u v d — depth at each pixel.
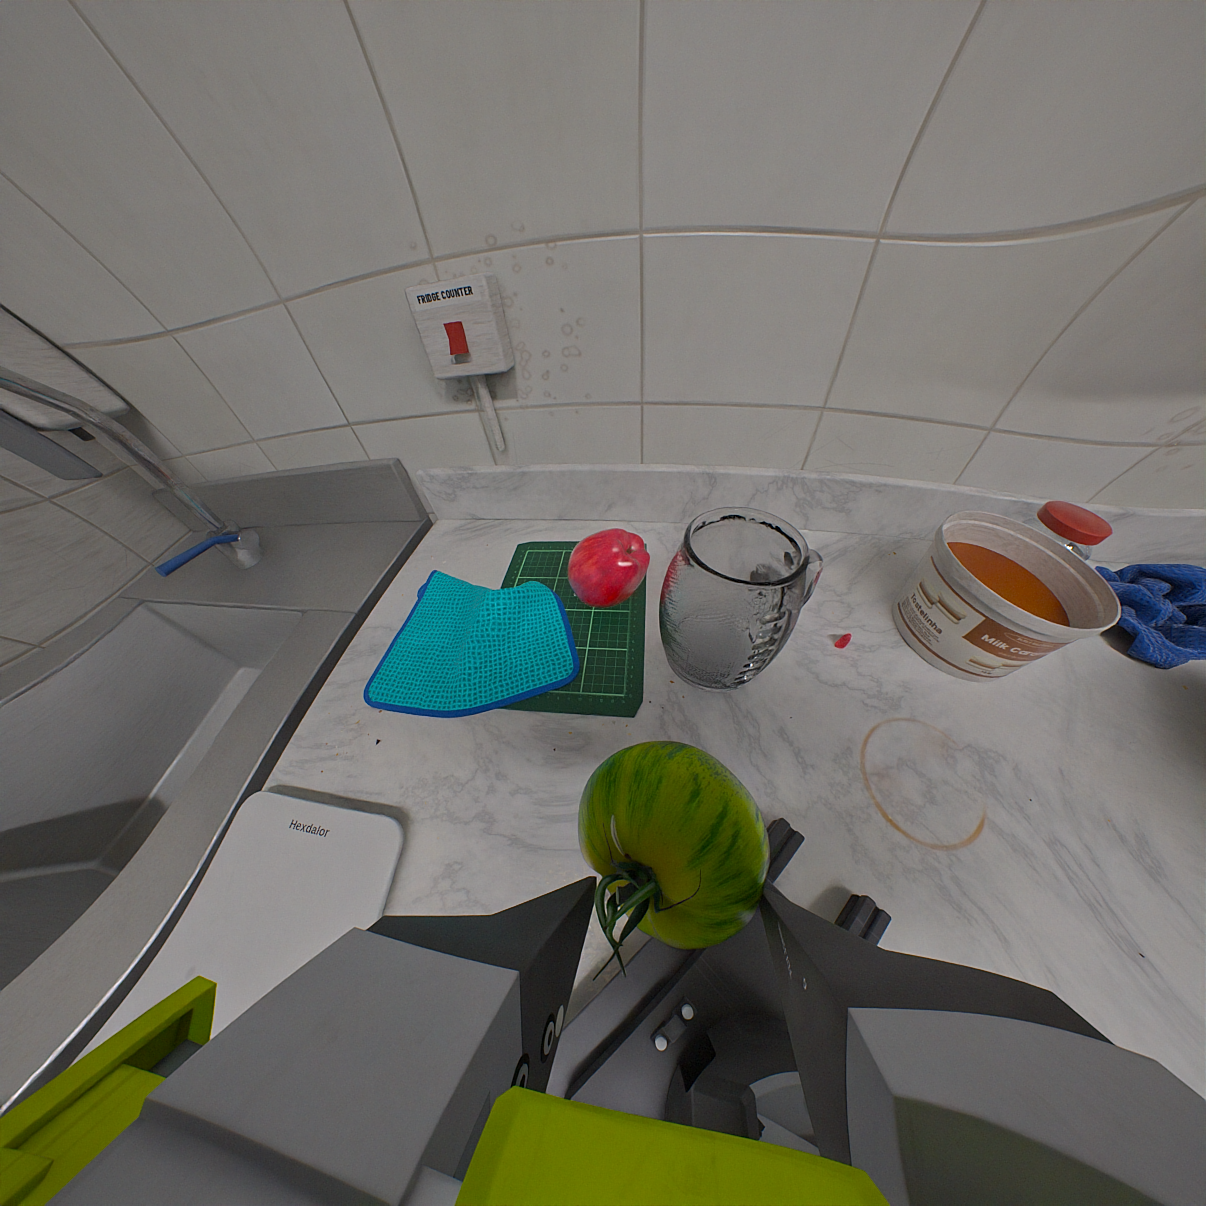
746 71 0.166
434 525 0.499
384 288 0.283
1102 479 0.313
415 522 0.510
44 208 0.257
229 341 0.322
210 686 0.583
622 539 0.314
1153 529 0.329
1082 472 0.313
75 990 0.188
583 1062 0.148
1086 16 0.156
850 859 0.217
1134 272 0.206
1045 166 0.179
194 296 0.287
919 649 0.306
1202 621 0.285
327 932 0.192
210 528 0.425
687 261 0.251
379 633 0.374
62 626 0.435
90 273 0.283
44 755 0.379
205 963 0.180
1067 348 0.238
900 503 0.380
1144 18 0.158
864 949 0.058
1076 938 0.172
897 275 0.229
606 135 0.192
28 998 0.189
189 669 0.545
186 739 0.540
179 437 0.433
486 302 0.269
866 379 0.300
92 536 0.455
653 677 0.318
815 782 0.251
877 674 0.302
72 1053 0.178
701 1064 0.136
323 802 0.262
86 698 0.409
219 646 0.573
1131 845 0.197
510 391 0.362
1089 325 0.226
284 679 0.343
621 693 0.306
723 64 0.166
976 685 0.286
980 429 0.308
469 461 0.441
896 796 0.238
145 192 0.237
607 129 0.189
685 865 0.091
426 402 0.380
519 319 0.303
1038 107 0.168
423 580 0.424
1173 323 0.222
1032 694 0.274
